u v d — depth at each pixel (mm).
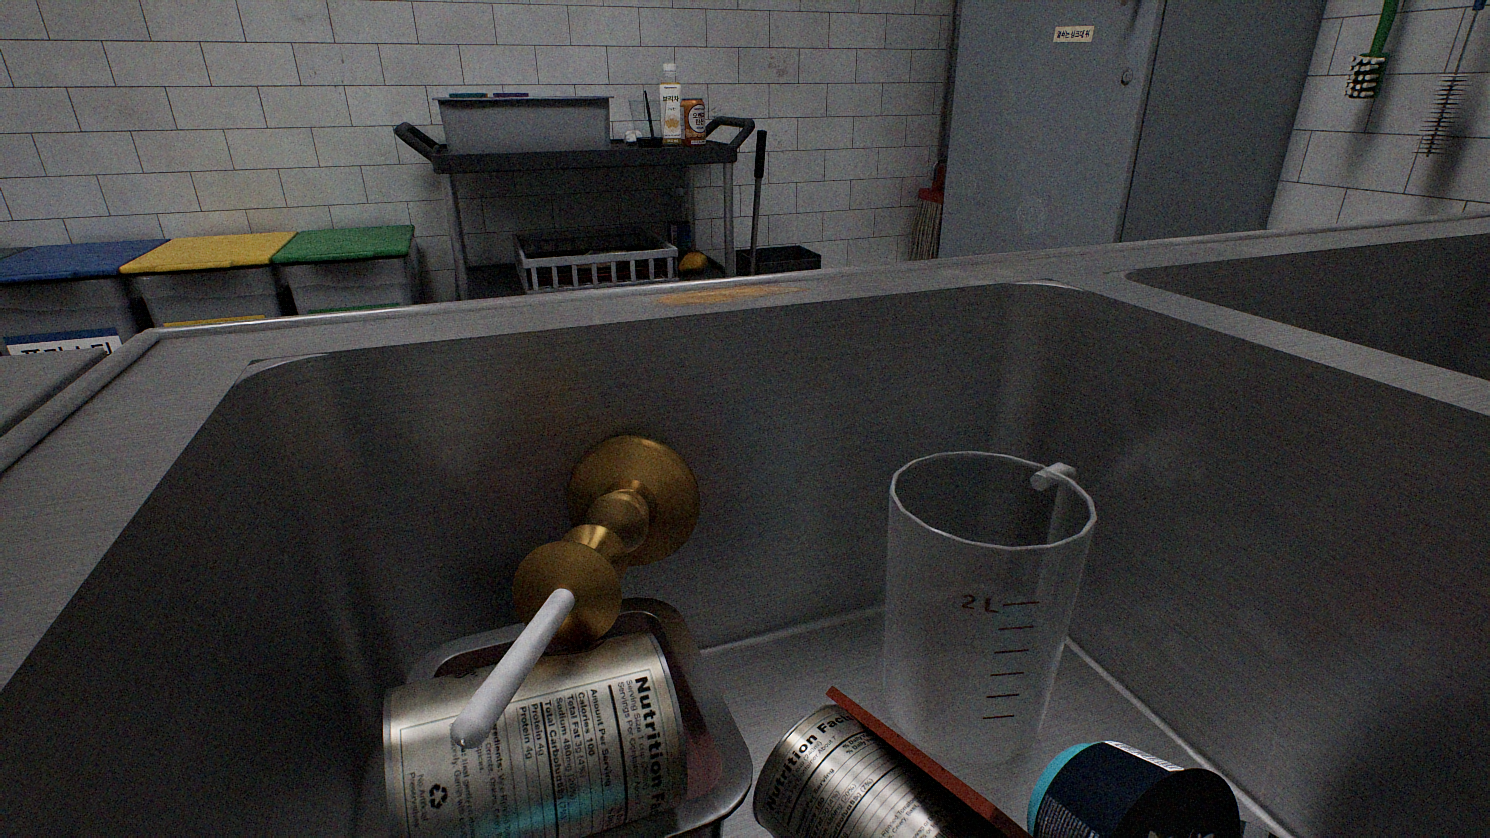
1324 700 411
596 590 339
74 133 1828
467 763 288
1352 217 1456
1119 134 1437
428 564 485
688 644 448
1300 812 432
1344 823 409
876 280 567
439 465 464
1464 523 341
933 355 560
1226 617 462
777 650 589
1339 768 408
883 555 615
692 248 2384
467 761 288
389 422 445
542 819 296
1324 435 394
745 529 559
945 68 2410
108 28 1776
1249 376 429
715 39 2238
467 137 1759
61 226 1887
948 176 1967
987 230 1849
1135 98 1392
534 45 2086
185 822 257
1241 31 1403
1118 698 540
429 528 477
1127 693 543
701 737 402
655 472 479
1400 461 362
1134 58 1382
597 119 1838
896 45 2430
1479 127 1255
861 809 374
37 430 312
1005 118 1730
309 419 424
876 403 558
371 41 1957
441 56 2022
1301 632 419
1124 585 537
